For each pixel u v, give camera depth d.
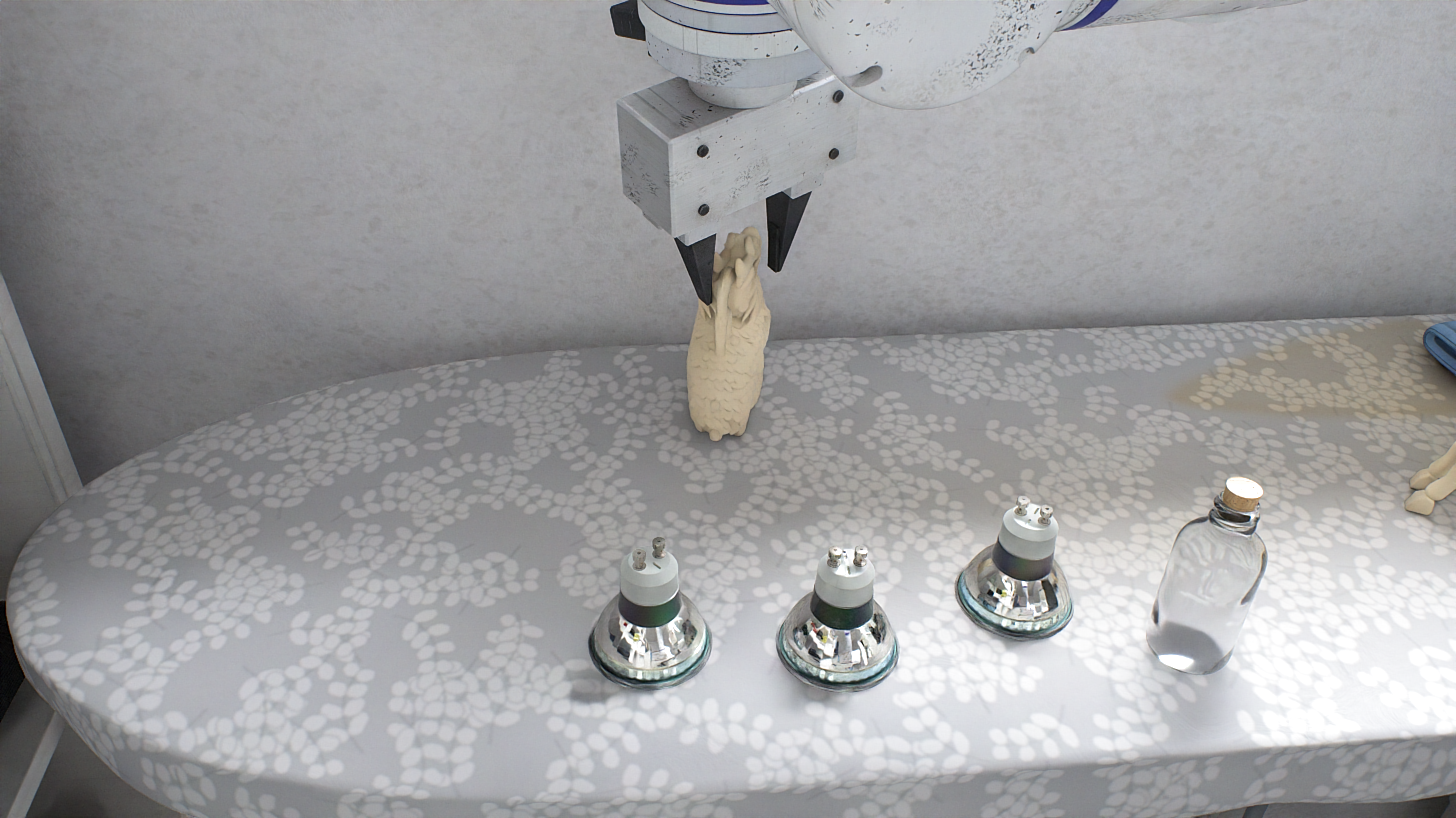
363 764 0.493
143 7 0.648
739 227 0.768
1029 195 0.778
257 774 0.490
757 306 0.663
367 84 0.687
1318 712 0.527
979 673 0.542
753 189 0.585
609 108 0.711
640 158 0.563
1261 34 0.729
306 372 0.797
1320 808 1.249
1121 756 0.506
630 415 0.708
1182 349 0.784
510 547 0.608
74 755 0.853
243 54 0.669
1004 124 0.746
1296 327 0.811
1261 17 0.722
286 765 0.492
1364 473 0.675
